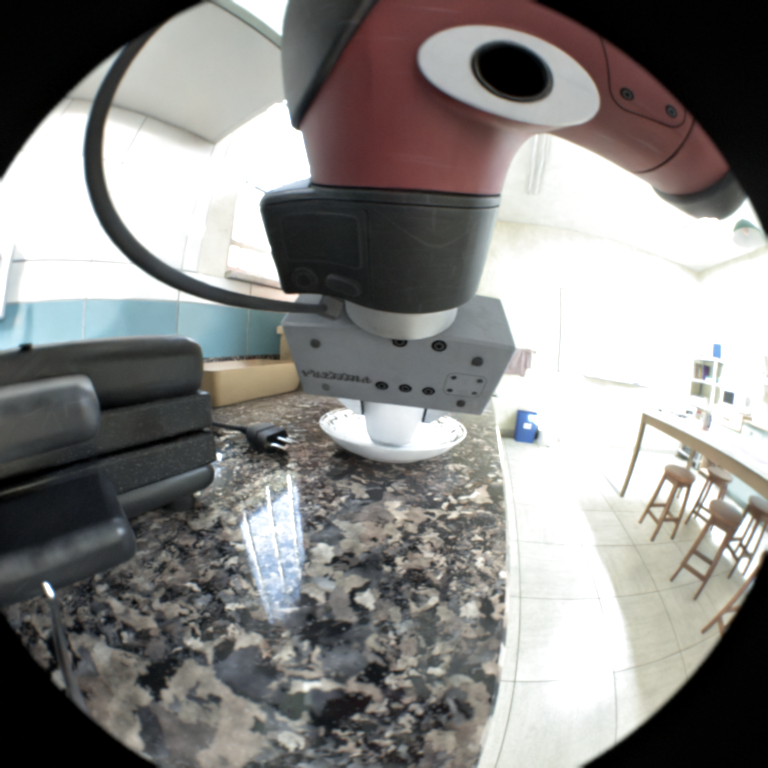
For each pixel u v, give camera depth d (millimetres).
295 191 79
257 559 103
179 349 109
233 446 234
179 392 113
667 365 1980
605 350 2449
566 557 988
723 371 1089
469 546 120
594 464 2114
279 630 66
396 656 59
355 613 80
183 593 69
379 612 81
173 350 106
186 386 115
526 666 456
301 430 301
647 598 467
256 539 117
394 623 75
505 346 127
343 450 251
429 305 102
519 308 2902
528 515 1451
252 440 224
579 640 471
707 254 876
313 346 150
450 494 177
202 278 446
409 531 136
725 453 367
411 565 109
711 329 1282
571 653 429
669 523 876
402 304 102
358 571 104
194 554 94
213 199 408
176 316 411
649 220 1255
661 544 744
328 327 139
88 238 193
